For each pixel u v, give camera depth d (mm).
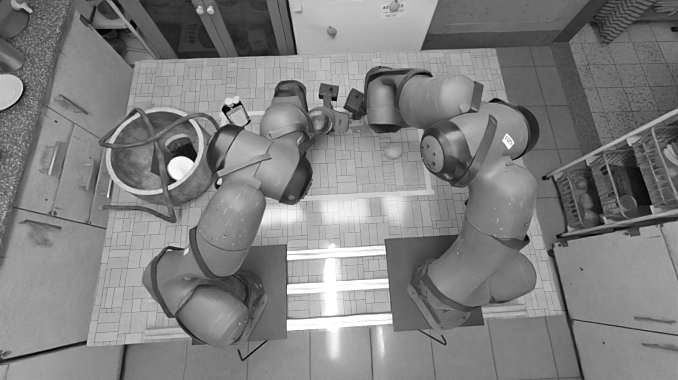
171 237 1074
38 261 1114
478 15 1967
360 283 1012
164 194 926
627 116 2114
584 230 1629
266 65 1298
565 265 1632
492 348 1663
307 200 1124
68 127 1259
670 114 1200
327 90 1064
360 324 975
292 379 1599
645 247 1209
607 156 1560
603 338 1413
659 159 1355
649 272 1196
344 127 1059
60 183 1214
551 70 2217
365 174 1159
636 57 2267
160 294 624
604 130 2078
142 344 1633
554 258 1813
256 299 930
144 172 1115
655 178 1270
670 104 2151
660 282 1157
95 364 1348
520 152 550
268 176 588
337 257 1045
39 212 1125
